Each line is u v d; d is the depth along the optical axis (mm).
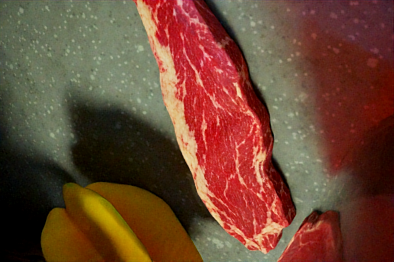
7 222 366
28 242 355
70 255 234
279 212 223
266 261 256
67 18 241
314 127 206
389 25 171
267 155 215
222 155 223
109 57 240
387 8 169
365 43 179
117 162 273
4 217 365
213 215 244
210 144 222
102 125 265
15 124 302
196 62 205
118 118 257
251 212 231
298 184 224
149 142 254
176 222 262
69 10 238
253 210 230
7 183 339
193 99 215
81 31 241
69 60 254
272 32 195
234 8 197
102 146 273
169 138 247
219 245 267
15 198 343
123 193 264
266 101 211
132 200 262
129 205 260
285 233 241
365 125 195
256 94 212
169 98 222
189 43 203
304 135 210
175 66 212
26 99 285
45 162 305
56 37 250
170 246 253
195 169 235
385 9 169
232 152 219
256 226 234
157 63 228
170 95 221
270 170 221
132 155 265
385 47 176
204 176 234
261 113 208
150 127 249
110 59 240
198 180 238
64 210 255
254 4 193
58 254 232
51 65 262
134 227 253
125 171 273
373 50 179
